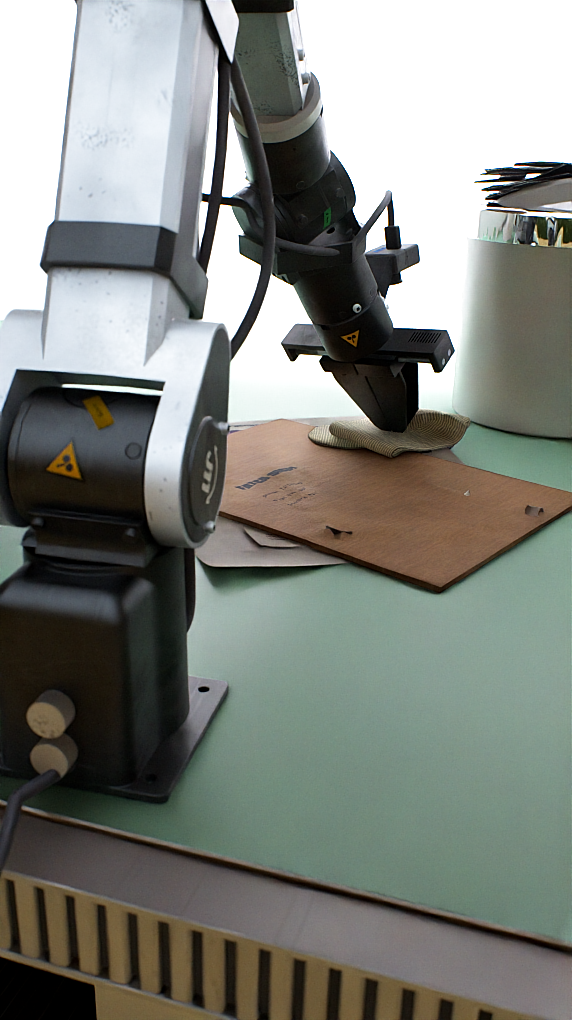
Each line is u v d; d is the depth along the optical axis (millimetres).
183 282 386
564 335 830
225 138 414
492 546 624
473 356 890
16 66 1202
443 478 745
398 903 340
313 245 703
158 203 373
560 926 329
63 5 1157
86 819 374
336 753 418
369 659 494
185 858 360
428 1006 312
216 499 401
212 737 427
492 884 347
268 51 539
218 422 396
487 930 332
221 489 411
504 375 865
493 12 1019
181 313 394
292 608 545
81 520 370
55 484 370
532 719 446
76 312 379
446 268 1125
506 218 819
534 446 844
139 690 384
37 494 374
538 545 638
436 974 313
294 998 334
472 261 875
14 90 1213
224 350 393
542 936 326
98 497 368
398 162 1101
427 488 719
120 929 345
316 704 454
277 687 467
